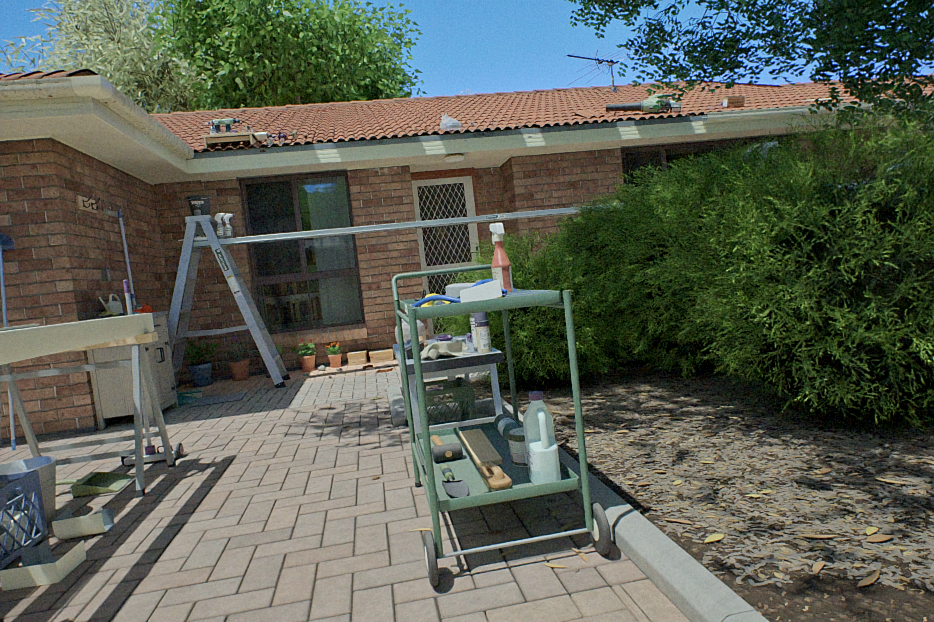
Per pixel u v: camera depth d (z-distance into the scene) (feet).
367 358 22.938
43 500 8.399
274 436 12.330
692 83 17.264
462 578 5.719
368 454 10.260
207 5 50.460
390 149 21.112
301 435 12.162
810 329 7.282
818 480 6.740
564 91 37.014
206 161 20.162
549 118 23.521
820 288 7.916
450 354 8.951
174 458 11.448
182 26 49.414
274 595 5.818
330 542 6.871
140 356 10.085
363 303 22.827
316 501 8.258
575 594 5.229
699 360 12.095
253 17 46.694
